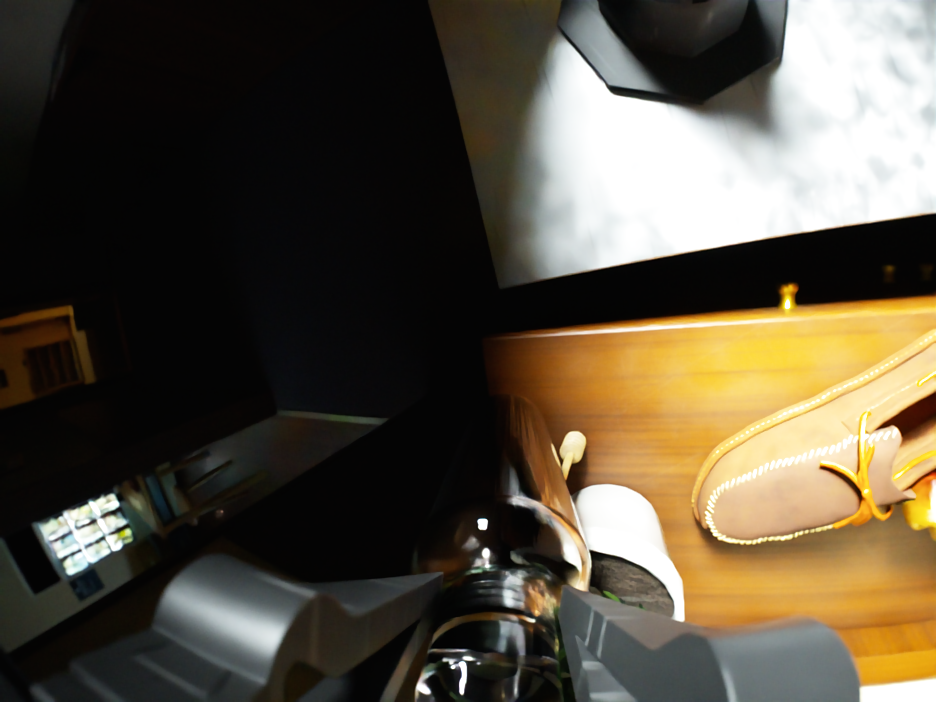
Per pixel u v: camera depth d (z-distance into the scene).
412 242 1.295
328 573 0.500
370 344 1.482
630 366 0.295
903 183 0.189
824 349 0.222
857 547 0.226
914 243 0.623
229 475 2.417
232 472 2.376
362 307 1.458
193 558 0.538
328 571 0.505
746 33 0.212
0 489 0.772
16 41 0.580
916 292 0.278
